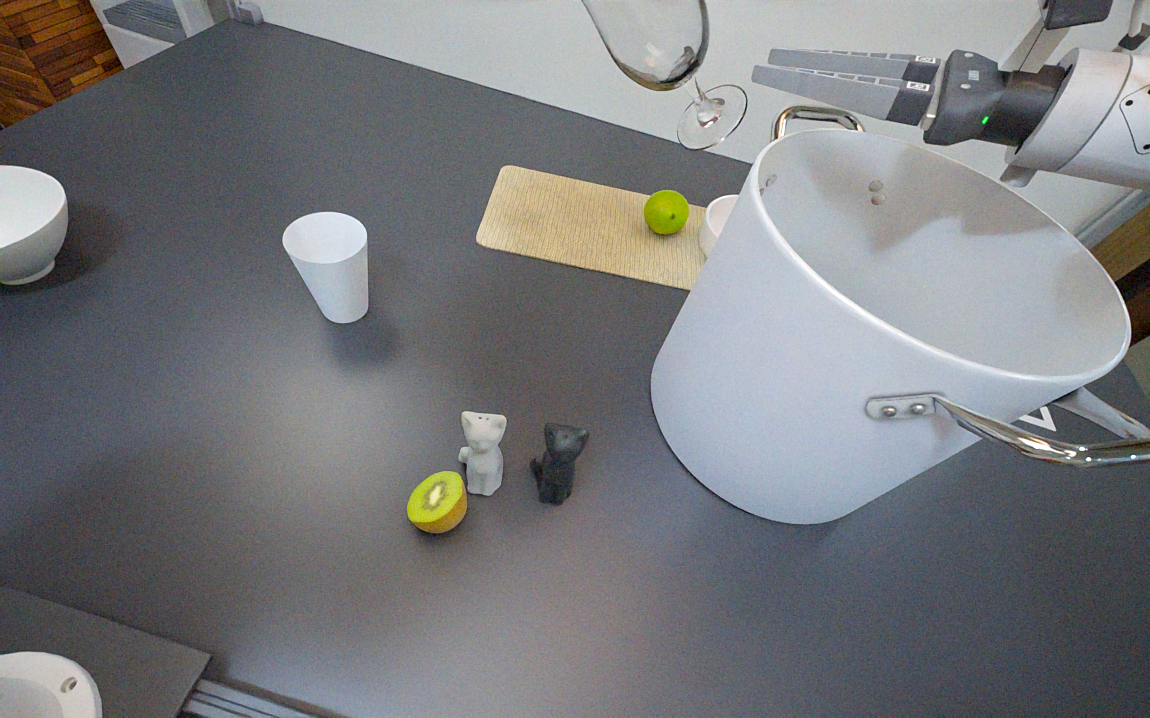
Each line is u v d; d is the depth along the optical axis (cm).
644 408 57.7
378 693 38.0
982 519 56.0
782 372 38.0
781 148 44.6
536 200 77.4
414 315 60.4
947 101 33.0
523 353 59.6
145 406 48.4
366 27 94.2
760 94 86.0
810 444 40.5
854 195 51.8
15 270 50.4
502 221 73.1
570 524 48.2
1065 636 49.4
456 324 60.6
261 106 81.1
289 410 50.5
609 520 49.0
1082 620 50.7
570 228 74.6
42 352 50.0
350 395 52.6
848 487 43.7
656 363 58.9
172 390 49.8
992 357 46.5
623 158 89.3
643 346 63.3
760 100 86.7
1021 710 44.6
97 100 75.2
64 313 53.0
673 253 75.0
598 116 95.9
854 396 35.2
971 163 85.8
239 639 38.6
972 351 48.8
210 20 126.9
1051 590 52.2
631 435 55.2
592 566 46.1
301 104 83.2
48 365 49.3
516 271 67.7
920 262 52.5
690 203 84.2
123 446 45.8
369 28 94.2
